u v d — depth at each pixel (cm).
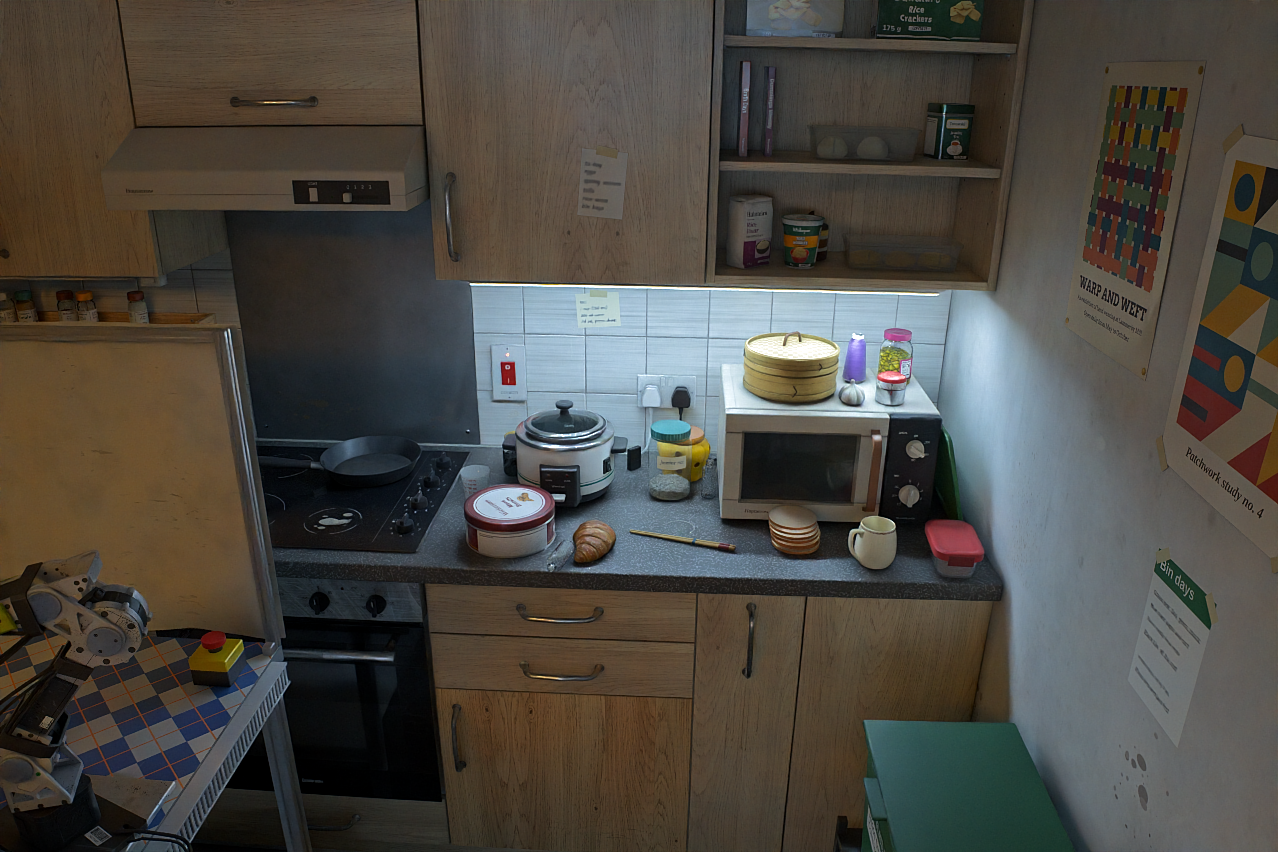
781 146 206.4
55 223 188.2
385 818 211.9
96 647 110.8
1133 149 128.3
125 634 112.4
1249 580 99.4
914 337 222.5
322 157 170.3
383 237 219.0
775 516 191.8
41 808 116.5
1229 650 102.7
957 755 150.8
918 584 178.0
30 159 183.4
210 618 169.3
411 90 175.7
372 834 214.1
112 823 123.0
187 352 148.5
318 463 215.6
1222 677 103.8
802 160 185.6
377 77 175.0
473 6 169.6
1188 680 110.9
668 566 182.9
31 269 192.2
